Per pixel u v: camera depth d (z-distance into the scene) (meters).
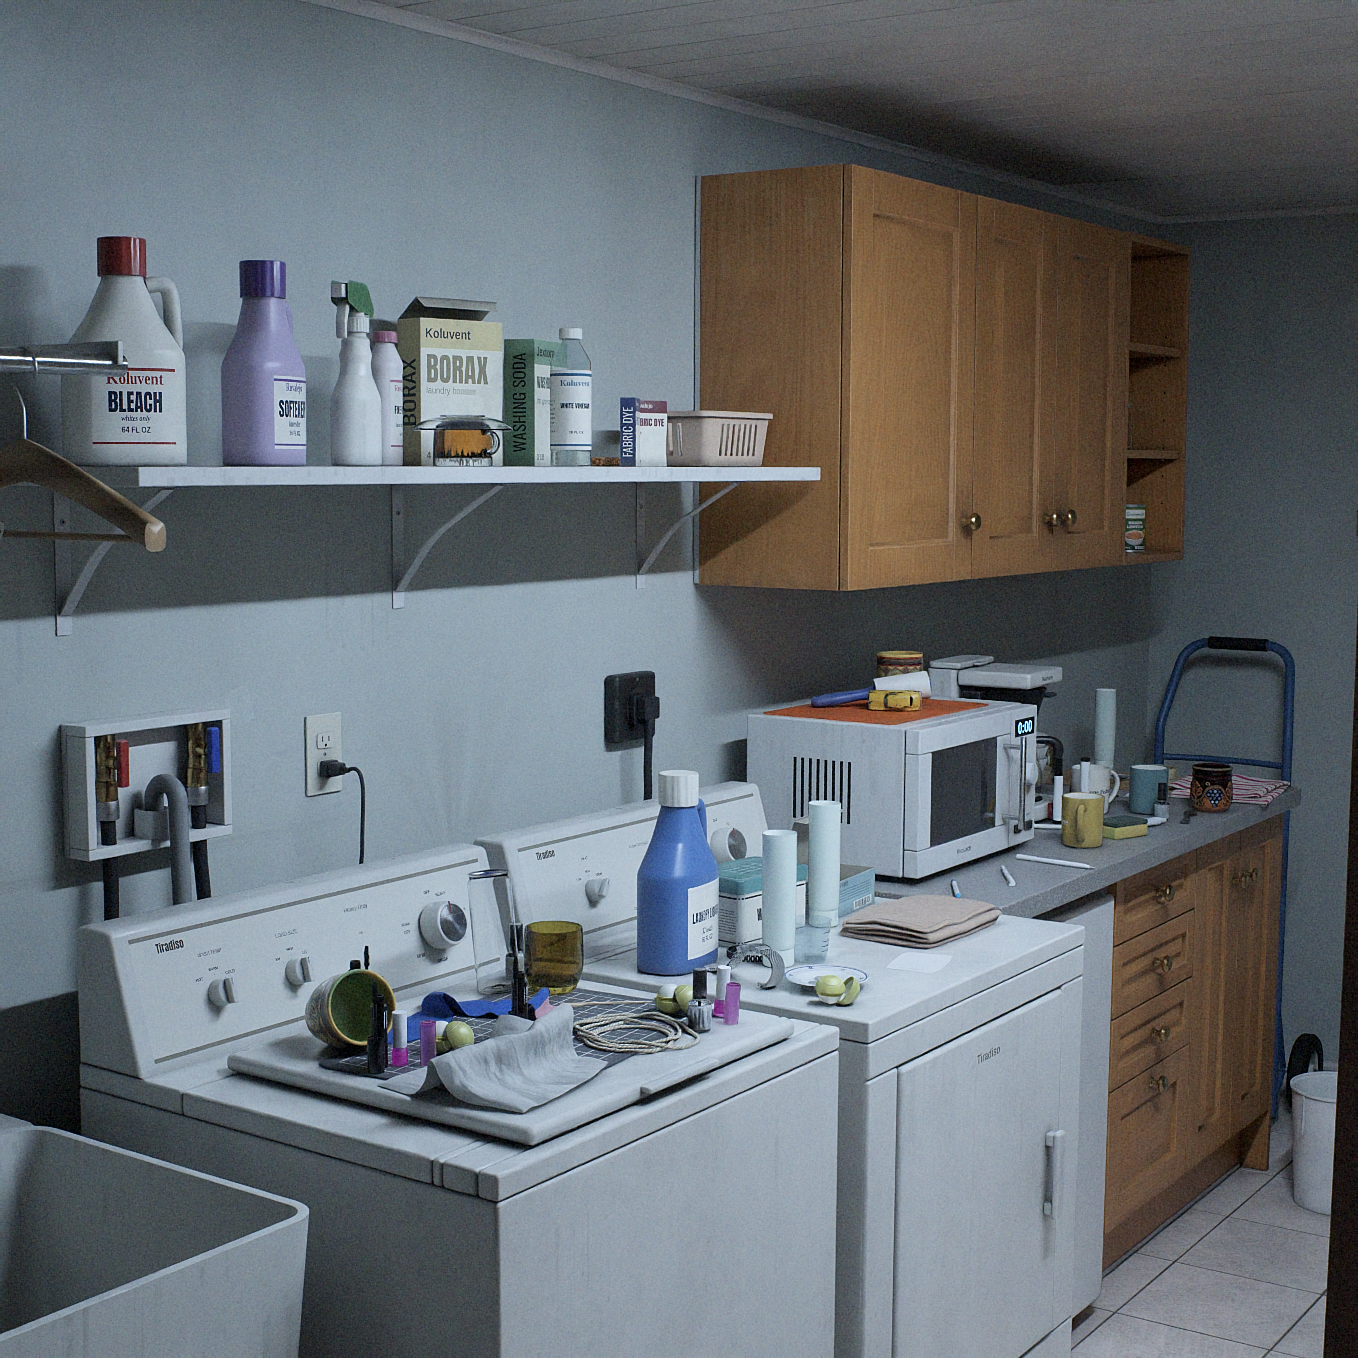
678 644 3.641
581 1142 2.186
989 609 4.650
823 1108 2.608
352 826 2.985
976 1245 2.953
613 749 3.501
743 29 3.069
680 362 3.591
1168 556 4.670
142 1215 2.269
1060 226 4.090
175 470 2.296
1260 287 5.194
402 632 3.047
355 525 2.951
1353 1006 0.997
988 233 3.831
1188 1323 3.886
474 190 3.116
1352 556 5.118
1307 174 4.527
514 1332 2.110
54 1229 2.359
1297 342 5.152
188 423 2.681
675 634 3.631
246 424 2.500
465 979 2.854
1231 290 5.239
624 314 3.448
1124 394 4.405
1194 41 3.117
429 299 2.907
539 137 3.235
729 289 3.568
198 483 2.325
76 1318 1.859
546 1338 2.156
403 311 3.004
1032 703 4.156
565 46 3.200
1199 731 5.388
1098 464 4.316
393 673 3.037
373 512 2.980
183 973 2.464
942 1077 2.827
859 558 3.508
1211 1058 4.373
